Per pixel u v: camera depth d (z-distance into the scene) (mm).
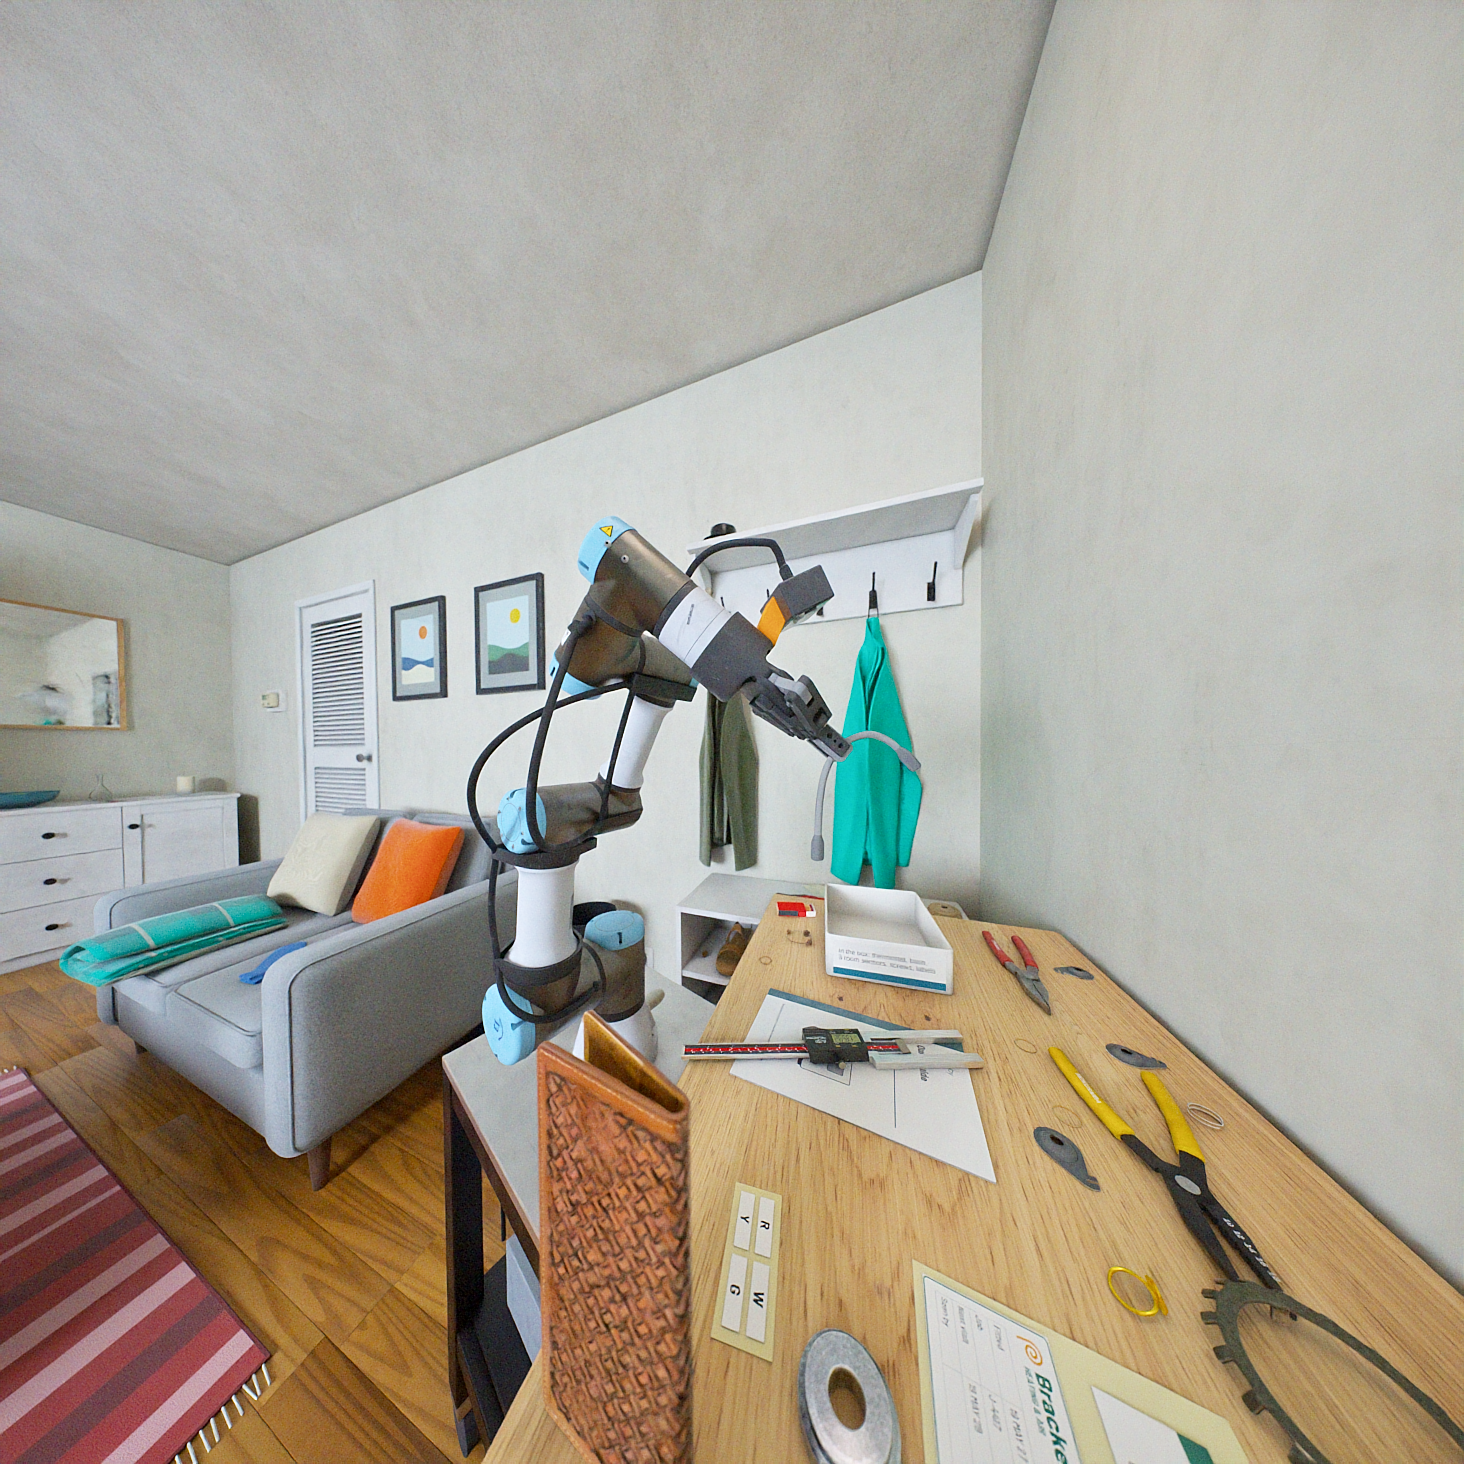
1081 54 594
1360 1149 271
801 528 1054
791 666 1251
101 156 830
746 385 1289
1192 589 404
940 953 476
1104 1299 214
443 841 1296
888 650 1144
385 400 1416
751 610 1279
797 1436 173
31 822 1831
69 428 1528
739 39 699
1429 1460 166
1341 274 281
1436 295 236
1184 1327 204
